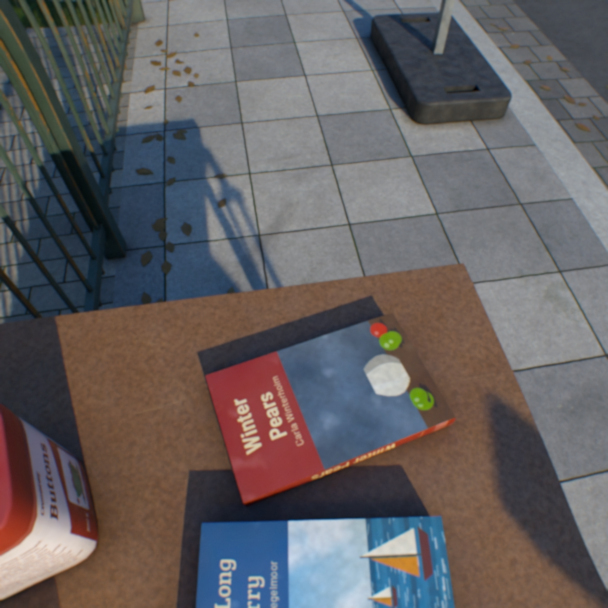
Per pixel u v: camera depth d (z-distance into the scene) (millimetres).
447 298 467
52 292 1366
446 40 1999
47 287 1375
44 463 296
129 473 371
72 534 302
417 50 1944
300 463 359
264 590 307
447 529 350
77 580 328
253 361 406
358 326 427
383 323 429
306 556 319
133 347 434
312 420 378
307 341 418
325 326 448
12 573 281
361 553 320
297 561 317
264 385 394
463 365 426
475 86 1809
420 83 1802
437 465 377
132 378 417
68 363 424
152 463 376
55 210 1550
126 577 330
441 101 1739
